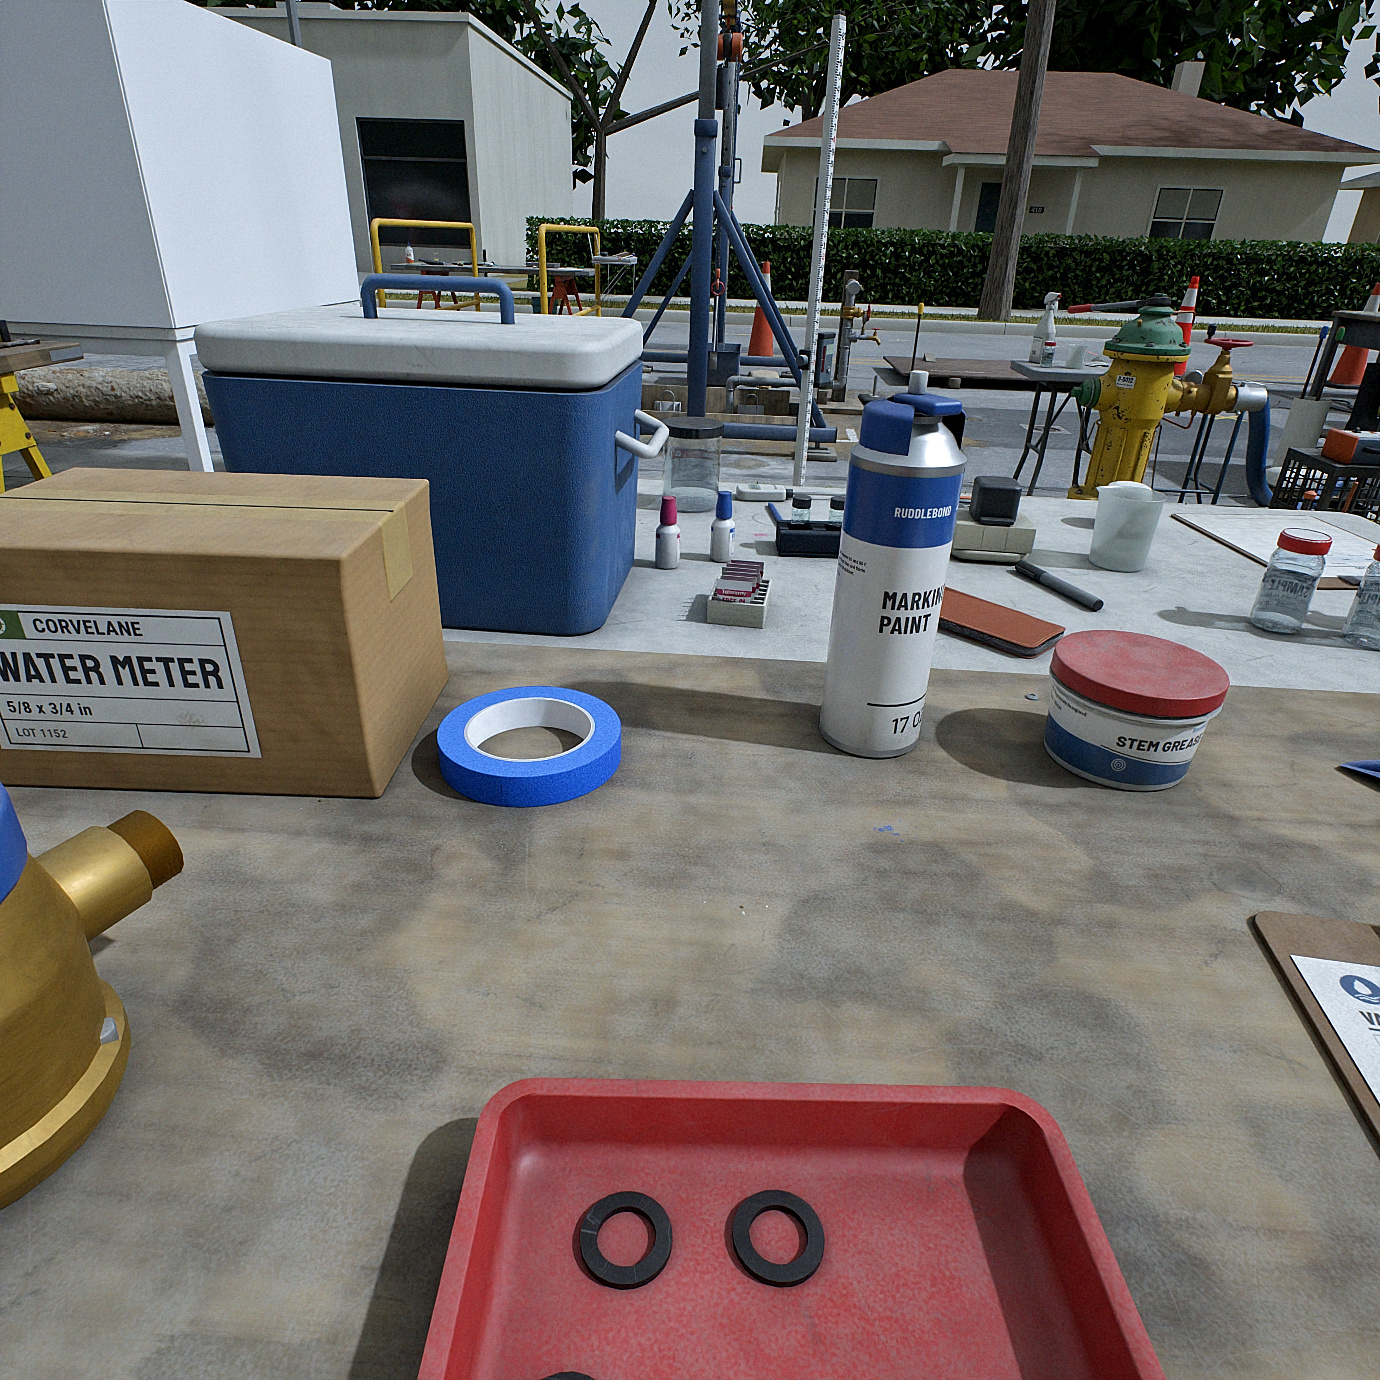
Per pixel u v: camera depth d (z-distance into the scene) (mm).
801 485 2997
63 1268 282
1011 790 546
